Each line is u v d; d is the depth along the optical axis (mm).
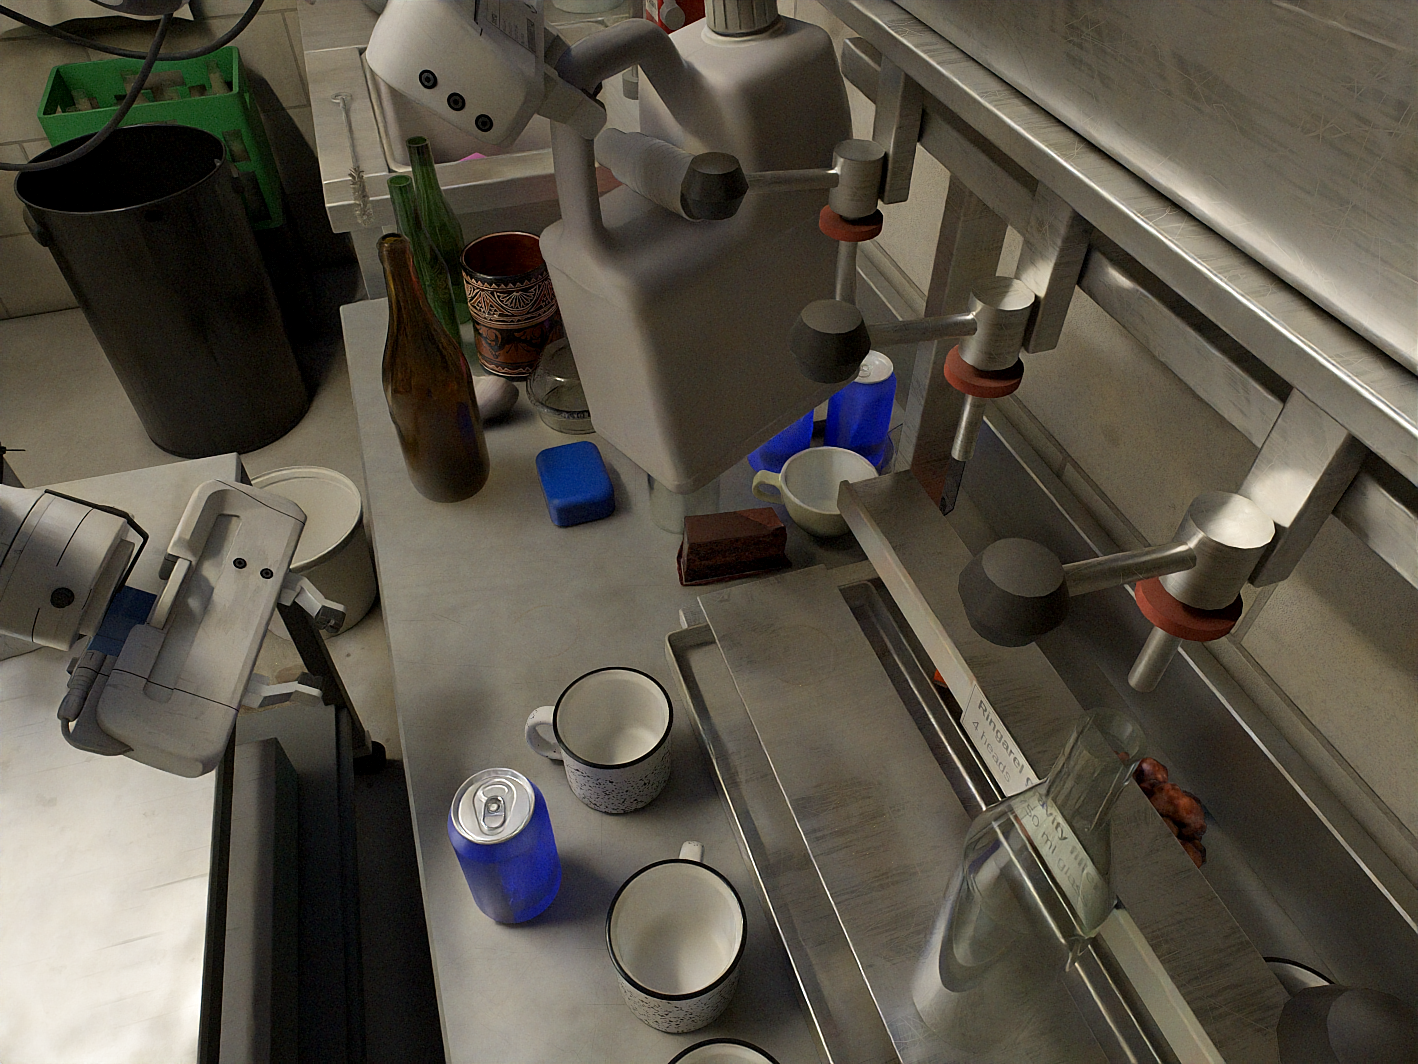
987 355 411
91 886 800
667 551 964
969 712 670
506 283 1062
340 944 1248
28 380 2431
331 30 1625
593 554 961
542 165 1284
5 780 868
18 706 922
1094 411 831
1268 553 316
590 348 681
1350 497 300
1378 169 213
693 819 764
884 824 697
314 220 2705
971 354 415
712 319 633
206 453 2208
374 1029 1383
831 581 858
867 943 639
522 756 803
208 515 653
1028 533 925
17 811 847
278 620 1807
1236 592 321
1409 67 201
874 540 760
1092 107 293
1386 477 292
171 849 823
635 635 891
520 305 1084
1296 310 239
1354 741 651
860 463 975
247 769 1310
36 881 803
